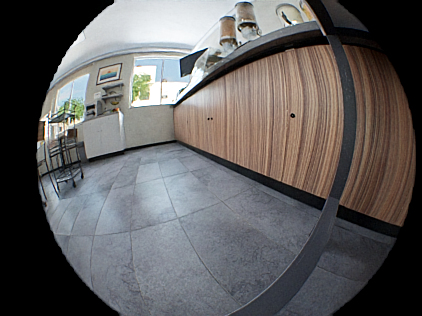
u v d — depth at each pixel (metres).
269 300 0.063
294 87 0.450
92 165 1.154
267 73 0.546
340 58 0.137
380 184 0.157
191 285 0.195
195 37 1.833
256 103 0.670
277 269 0.240
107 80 1.347
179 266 0.260
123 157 1.615
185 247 0.347
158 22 0.946
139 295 0.089
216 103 1.022
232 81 0.793
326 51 0.237
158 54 1.920
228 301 0.147
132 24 0.632
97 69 0.999
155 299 0.103
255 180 0.870
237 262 0.292
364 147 0.234
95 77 1.061
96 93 1.259
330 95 0.319
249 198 0.669
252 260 0.295
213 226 0.468
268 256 0.301
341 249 0.199
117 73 1.459
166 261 0.268
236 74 0.741
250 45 0.472
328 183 0.397
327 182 0.401
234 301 0.146
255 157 0.767
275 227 0.435
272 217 0.499
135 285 0.121
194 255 0.316
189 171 1.084
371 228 0.160
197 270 0.256
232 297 0.162
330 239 0.276
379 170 0.168
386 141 0.126
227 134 0.973
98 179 0.757
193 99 1.449
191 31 1.565
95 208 0.387
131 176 0.921
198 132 1.465
